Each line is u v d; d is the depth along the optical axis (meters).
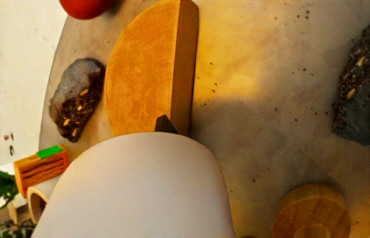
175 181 0.051
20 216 2.785
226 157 0.160
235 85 0.146
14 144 2.892
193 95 0.163
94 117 0.223
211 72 0.152
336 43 0.107
